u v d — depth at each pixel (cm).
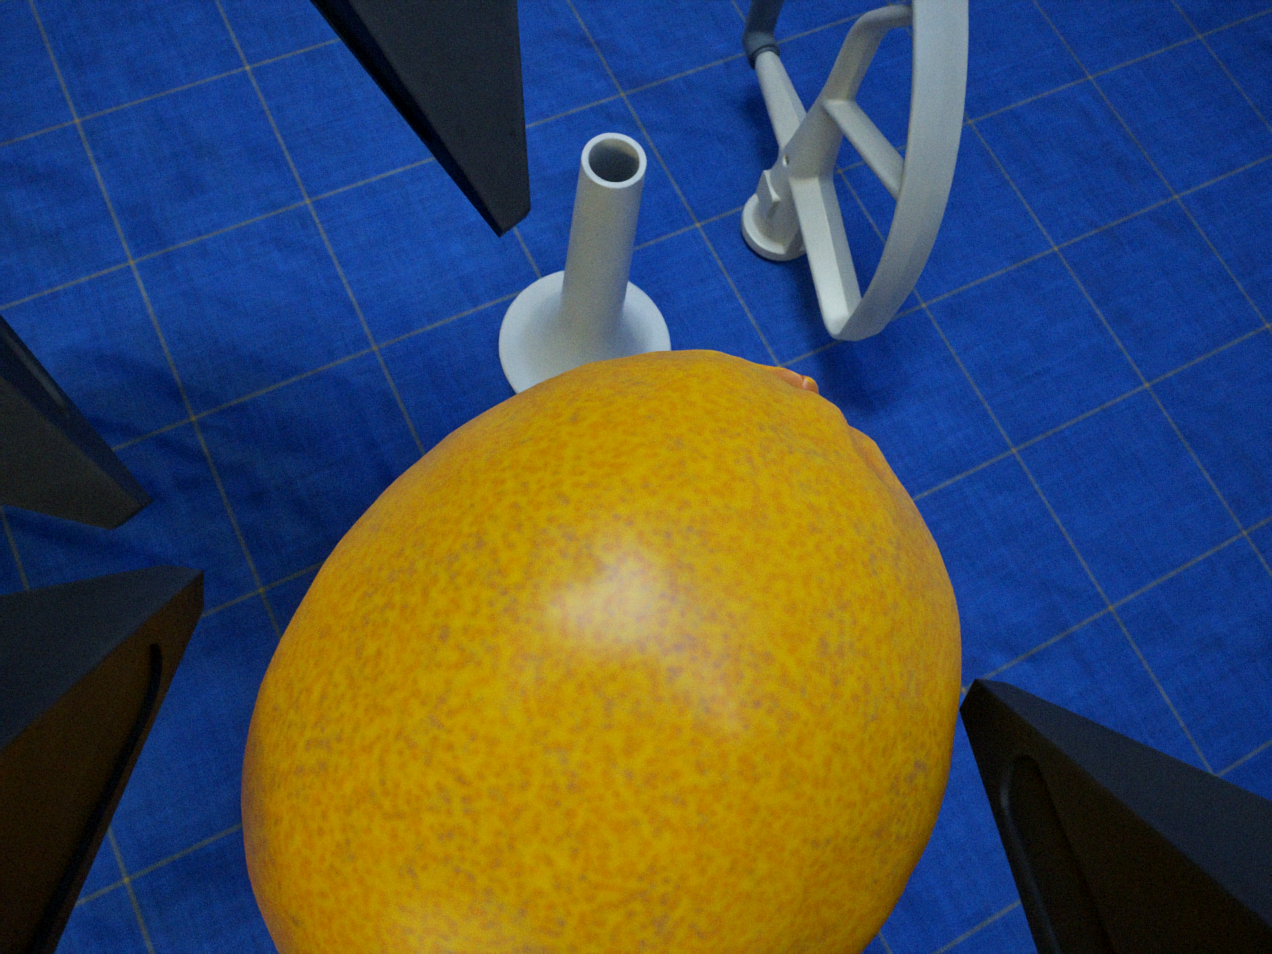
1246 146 48.0
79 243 39.4
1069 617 39.2
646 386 10.3
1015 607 39.1
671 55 45.7
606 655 8.6
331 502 37.3
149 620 8.7
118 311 38.7
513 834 8.5
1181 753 38.0
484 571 9.1
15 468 9.7
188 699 34.5
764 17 39.9
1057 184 45.9
